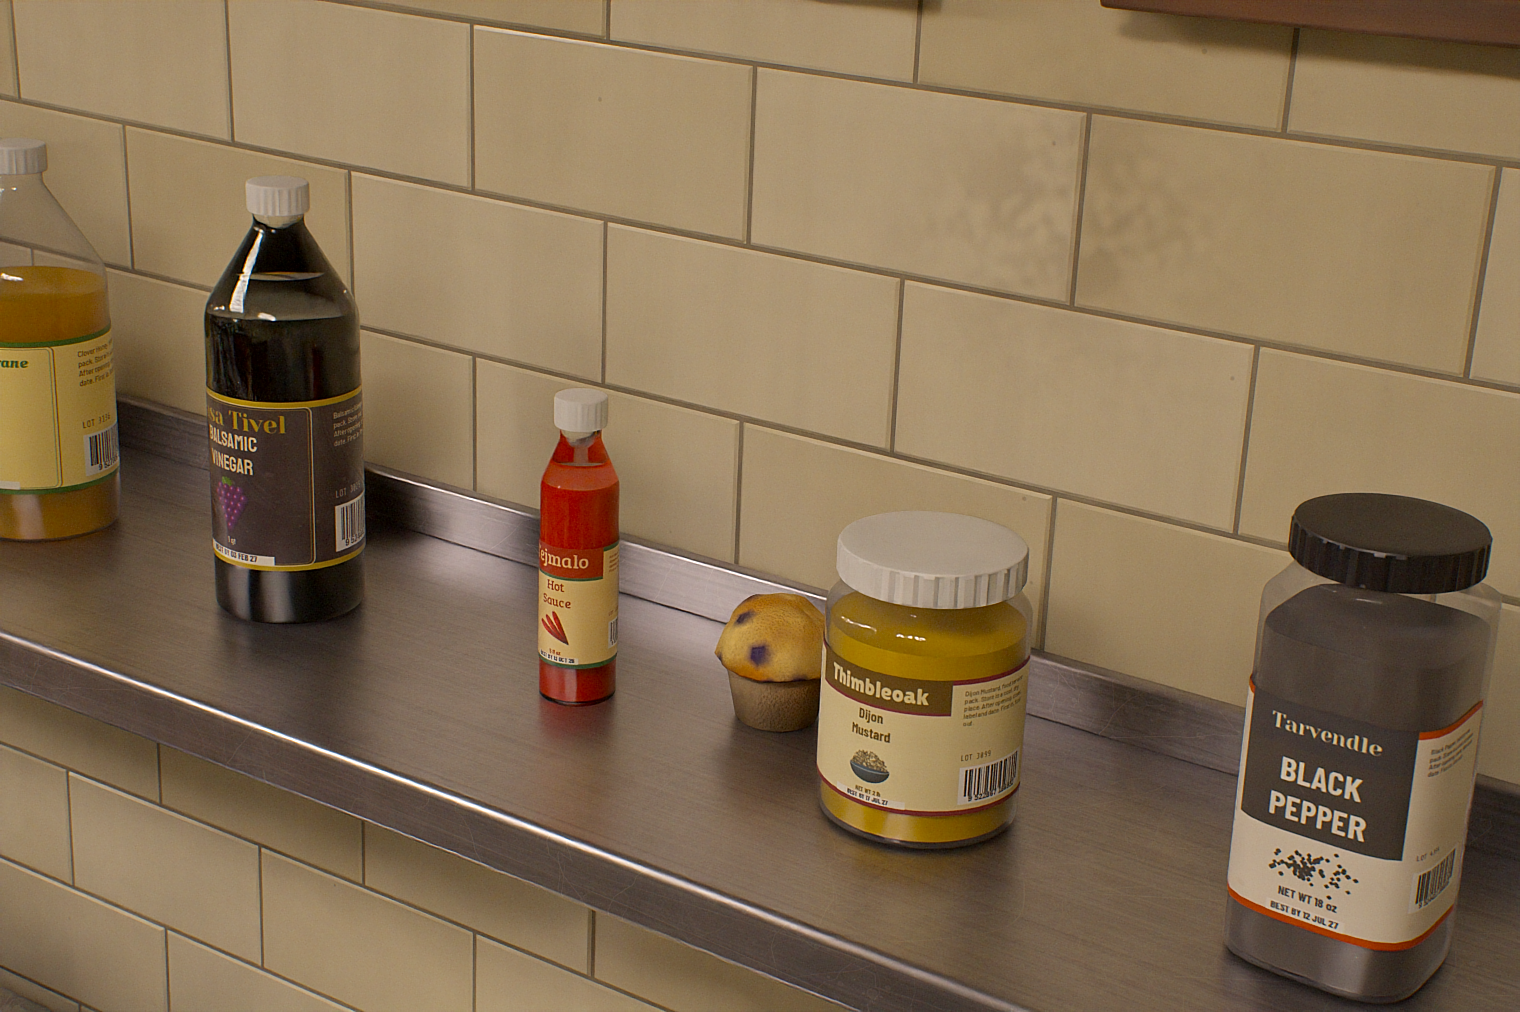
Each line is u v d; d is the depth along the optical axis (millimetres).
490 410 1454
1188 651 1218
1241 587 1191
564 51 1350
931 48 1213
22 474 1436
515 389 1438
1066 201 1191
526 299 1415
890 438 1291
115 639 1319
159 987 1801
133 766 1751
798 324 1305
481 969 1591
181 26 1521
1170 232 1163
